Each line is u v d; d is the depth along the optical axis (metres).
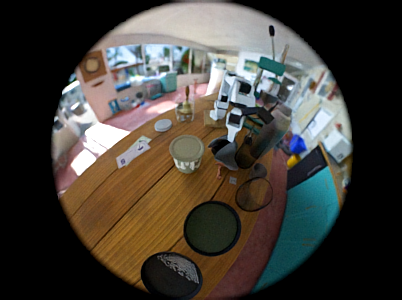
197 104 0.626
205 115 0.500
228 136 0.263
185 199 0.244
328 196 0.348
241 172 0.316
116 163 0.277
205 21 1.015
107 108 1.870
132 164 0.288
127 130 1.712
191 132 0.423
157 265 0.111
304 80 2.123
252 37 1.450
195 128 0.444
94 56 0.676
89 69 0.773
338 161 0.458
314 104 1.425
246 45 2.281
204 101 0.676
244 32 1.286
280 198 1.085
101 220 0.141
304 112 1.977
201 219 0.208
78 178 0.187
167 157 0.326
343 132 0.470
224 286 0.357
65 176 0.682
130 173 0.265
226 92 0.361
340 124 0.502
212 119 0.481
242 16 0.638
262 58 0.245
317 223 0.320
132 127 1.786
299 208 0.663
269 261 0.488
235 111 0.210
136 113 2.185
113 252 0.096
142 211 0.201
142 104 2.495
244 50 3.025
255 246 0.676
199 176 0.294
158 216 0.202
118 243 0.120
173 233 0.179
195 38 2.184
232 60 4.462
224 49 3.561
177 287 0.076
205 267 0.124
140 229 0.167
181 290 0.071
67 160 0.890
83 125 1.770
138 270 0.088
